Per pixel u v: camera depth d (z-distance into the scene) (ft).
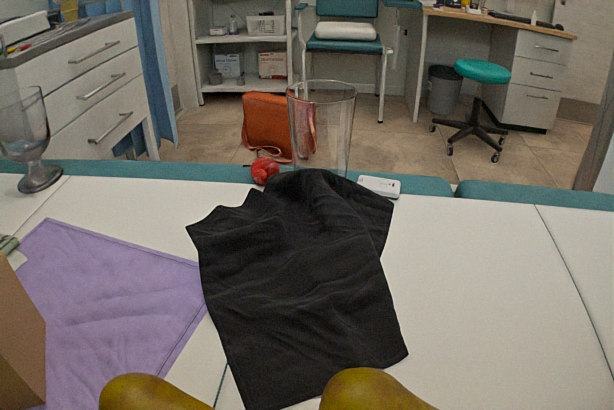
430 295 1.234
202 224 1.551
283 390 0.969
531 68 6.886
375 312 1.152
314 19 8.713
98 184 1.838
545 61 6.761
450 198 1.690
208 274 1.283
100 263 1.365
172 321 1.157
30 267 1.333
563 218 1.554
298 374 1.007
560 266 1.307
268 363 1.039
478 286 1.255
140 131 4.527
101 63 2.932
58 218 1.606
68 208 1.670
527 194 1.717
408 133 7.644
